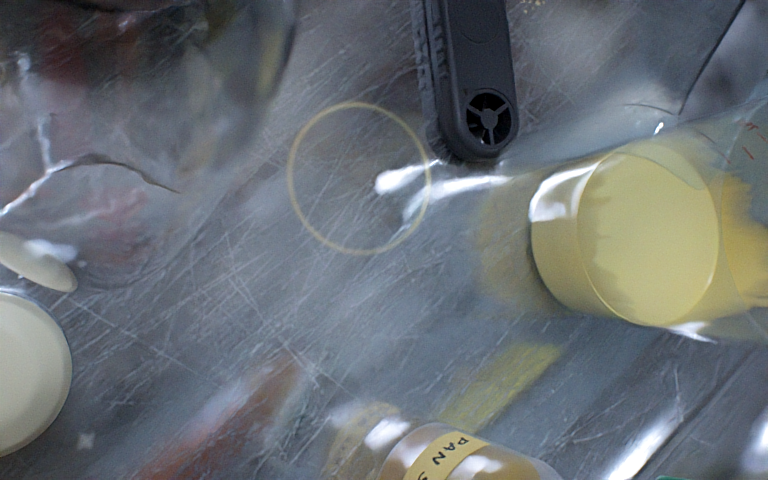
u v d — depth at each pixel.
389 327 0.394
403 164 0.403
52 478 0.324
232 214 0.363
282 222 0.373
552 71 0.449
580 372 0.444
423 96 0.411
